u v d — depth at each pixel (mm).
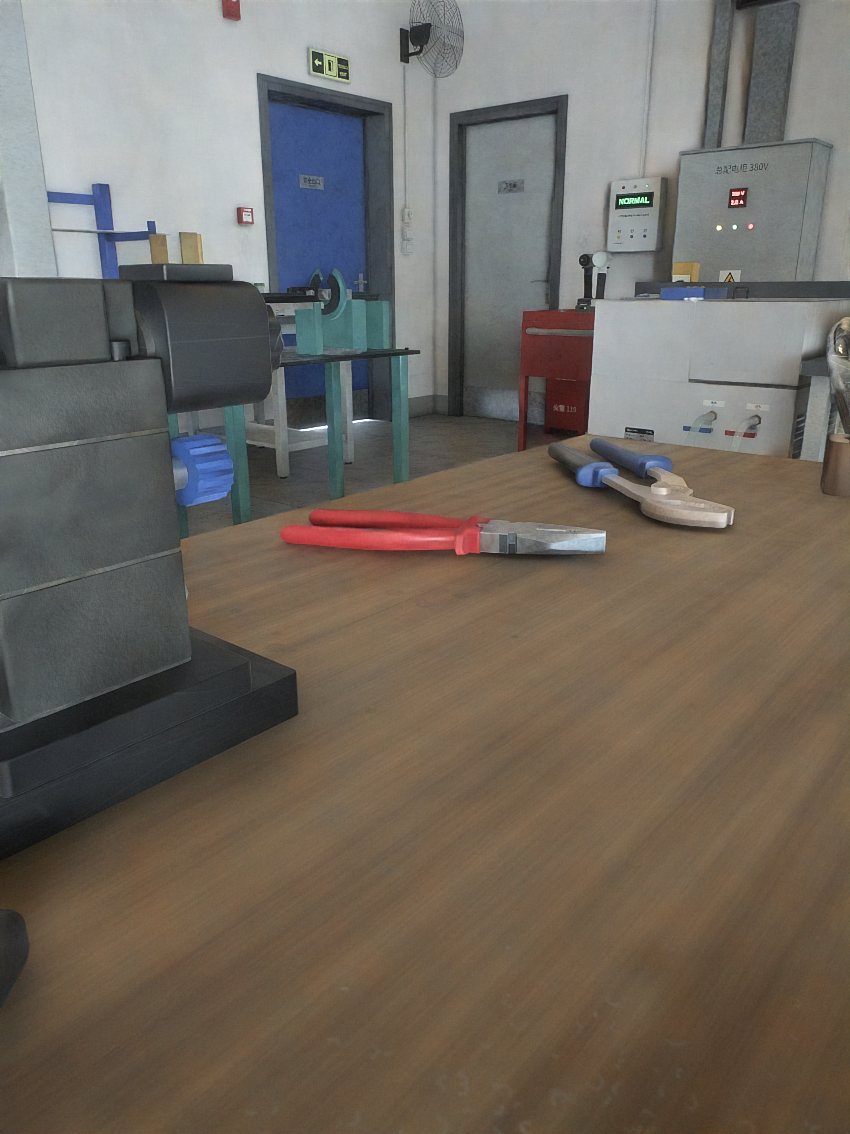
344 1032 187
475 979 201
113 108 4383
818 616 418
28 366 238
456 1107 170
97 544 264
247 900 227
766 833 254
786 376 2542
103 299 250
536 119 5756
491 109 5853
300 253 5752
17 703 255
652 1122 167
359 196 6050
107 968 205
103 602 270
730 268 4789
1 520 240
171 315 269
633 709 328
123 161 4481
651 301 2757
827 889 230
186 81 4658
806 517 594
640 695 339
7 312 231
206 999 196
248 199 5116
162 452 275
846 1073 177
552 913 222
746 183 4625
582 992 197
